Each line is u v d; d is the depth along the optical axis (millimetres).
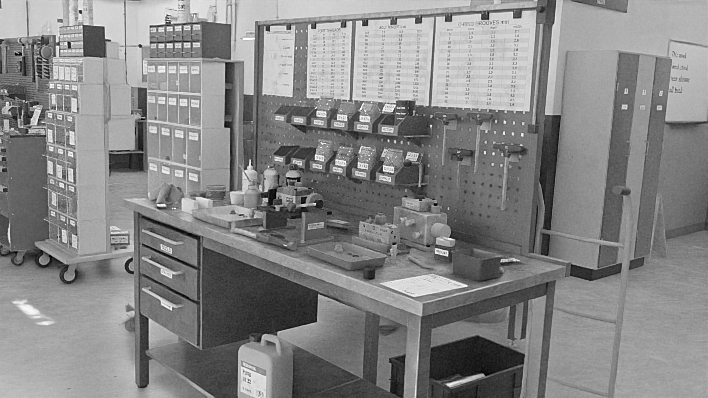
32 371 3434
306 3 7777
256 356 2702
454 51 2564
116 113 4902
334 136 3116
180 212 2914
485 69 2467
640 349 4091
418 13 2670
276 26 3369
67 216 4993
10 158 5093
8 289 4709
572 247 5654
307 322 3180
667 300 5112
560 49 5505
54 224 5093
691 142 7384
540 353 2316
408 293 1899
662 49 6637
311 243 2423
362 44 2929
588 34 5741
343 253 2306
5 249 5536
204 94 3434
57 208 5125
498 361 3469
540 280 2185
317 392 2899
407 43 2737
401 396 3187
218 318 2855
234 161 3631
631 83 5402
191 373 3033
